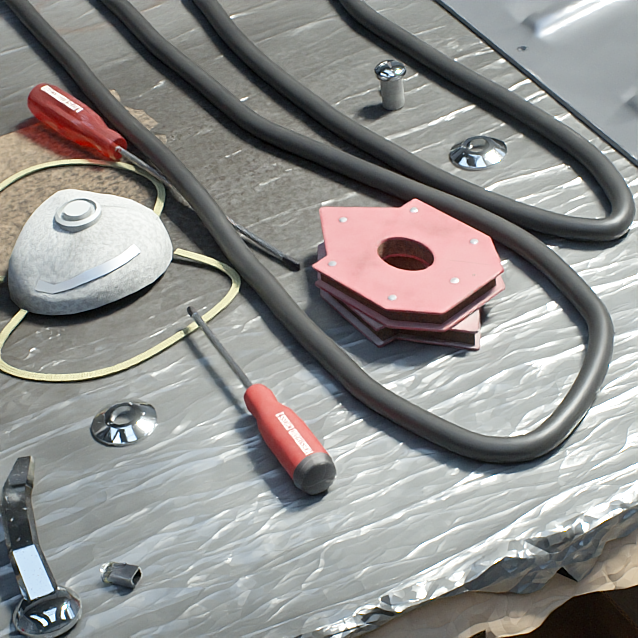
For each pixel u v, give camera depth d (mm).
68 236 1373
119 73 1636
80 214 1375
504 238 1372
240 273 1381
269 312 1357
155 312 1371
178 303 1376
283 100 1571
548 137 1472
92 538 1201
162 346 1337
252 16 1684
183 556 1179
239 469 1234
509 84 1550
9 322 1374
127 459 1254
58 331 1368
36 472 1255
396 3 1674
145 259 1378
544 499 1180
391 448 1233
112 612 1150
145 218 1399
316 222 1433
